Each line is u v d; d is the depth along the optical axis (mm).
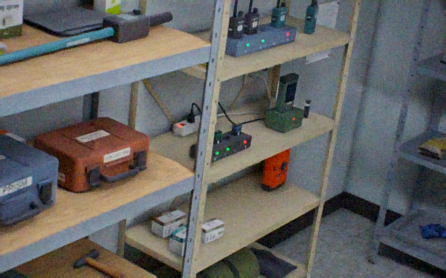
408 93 4086
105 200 2521
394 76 4584
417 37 3995
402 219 4561
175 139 3354
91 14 2682
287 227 4510
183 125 3397
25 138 2825
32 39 2434
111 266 3032
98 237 3294
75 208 2455
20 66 2219
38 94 2103
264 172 3842
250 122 3616
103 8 2725
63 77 2184
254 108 3773
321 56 4209
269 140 3463
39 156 2406
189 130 3407
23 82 2117
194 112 3527
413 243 4301
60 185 2572
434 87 4462
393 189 4742
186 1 3256
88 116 3025
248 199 3778
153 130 3350
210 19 3410
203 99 2706
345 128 4685
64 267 2989
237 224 3557
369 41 4576
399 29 4505
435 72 3983
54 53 2347
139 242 3327
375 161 4770
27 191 2332
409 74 4061
